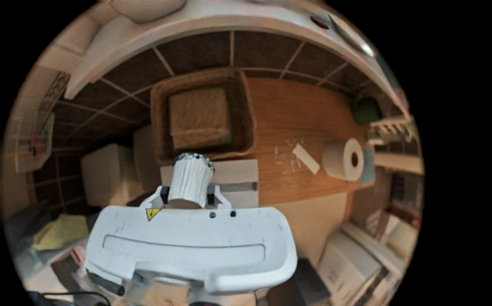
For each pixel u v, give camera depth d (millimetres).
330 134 287
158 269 65
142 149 623
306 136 303
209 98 264
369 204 917
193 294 328
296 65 198
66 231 297
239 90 278
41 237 160
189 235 100
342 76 153
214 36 139
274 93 292
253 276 64
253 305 1386
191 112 281
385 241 737
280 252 79
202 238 98
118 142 787
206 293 308
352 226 869
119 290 71
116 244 90
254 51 180
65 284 249
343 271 608
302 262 1025
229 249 92
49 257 157
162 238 97
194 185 148
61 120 210
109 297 398
